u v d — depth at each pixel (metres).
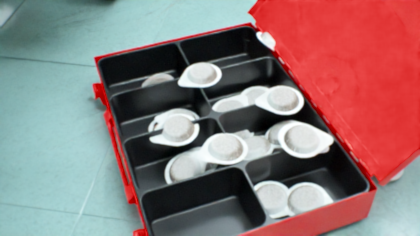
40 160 0.664
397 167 0.525
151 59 0.775
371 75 0.599
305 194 0.584
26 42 0.867
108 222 0.592
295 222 0.533
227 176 0.590
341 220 0.569
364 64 0.612
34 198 0.617
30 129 0.707
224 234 0.576
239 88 0.755
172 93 0.716
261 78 0.758
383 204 0.618
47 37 0.879
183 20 0.927
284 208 0.587
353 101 0.606
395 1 0.609
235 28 0.795
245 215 0.595
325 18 0.683
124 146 0.612
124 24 0.914
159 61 0.783
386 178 0.533
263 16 0.778
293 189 0.604
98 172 0.652
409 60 0.569
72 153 0.674
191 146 0.667
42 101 0.752
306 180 0.632
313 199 0.576
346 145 0.593
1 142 0.687
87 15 0.936
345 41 0.645
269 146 0.649
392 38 0.595
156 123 0.700
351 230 0.589
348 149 0.591
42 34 0.886
